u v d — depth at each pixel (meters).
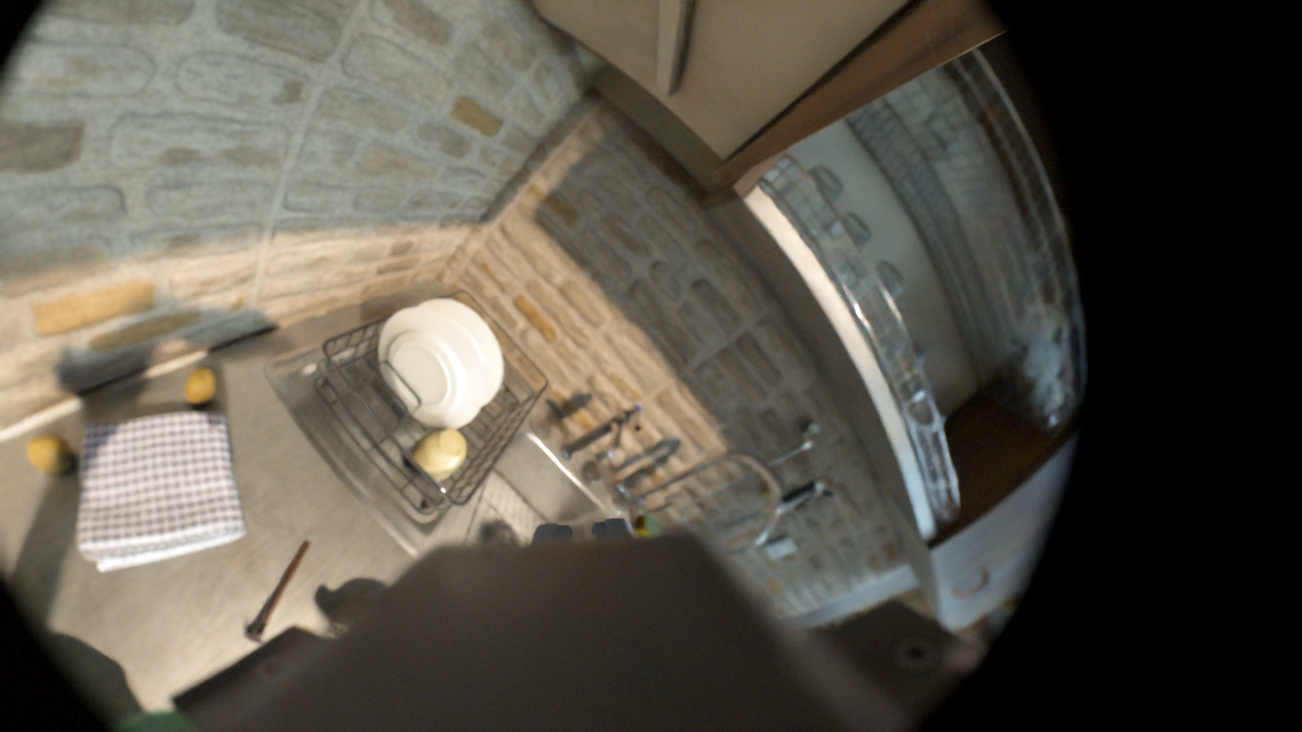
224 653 0.160
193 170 0.189
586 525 0.728
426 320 0.447
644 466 0.808
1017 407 0.214
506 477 0.791
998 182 0.143
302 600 0.253
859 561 0.585
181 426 0.235
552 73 0.461
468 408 0.463
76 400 0.178
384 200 0.447
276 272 0.374
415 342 0.447
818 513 0.623
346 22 0.192
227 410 0.332
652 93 0.297
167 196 0.178
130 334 0.222
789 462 0.636
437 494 0.481
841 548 0.604
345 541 0.337
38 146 0.062
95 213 0.127
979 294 0.312
